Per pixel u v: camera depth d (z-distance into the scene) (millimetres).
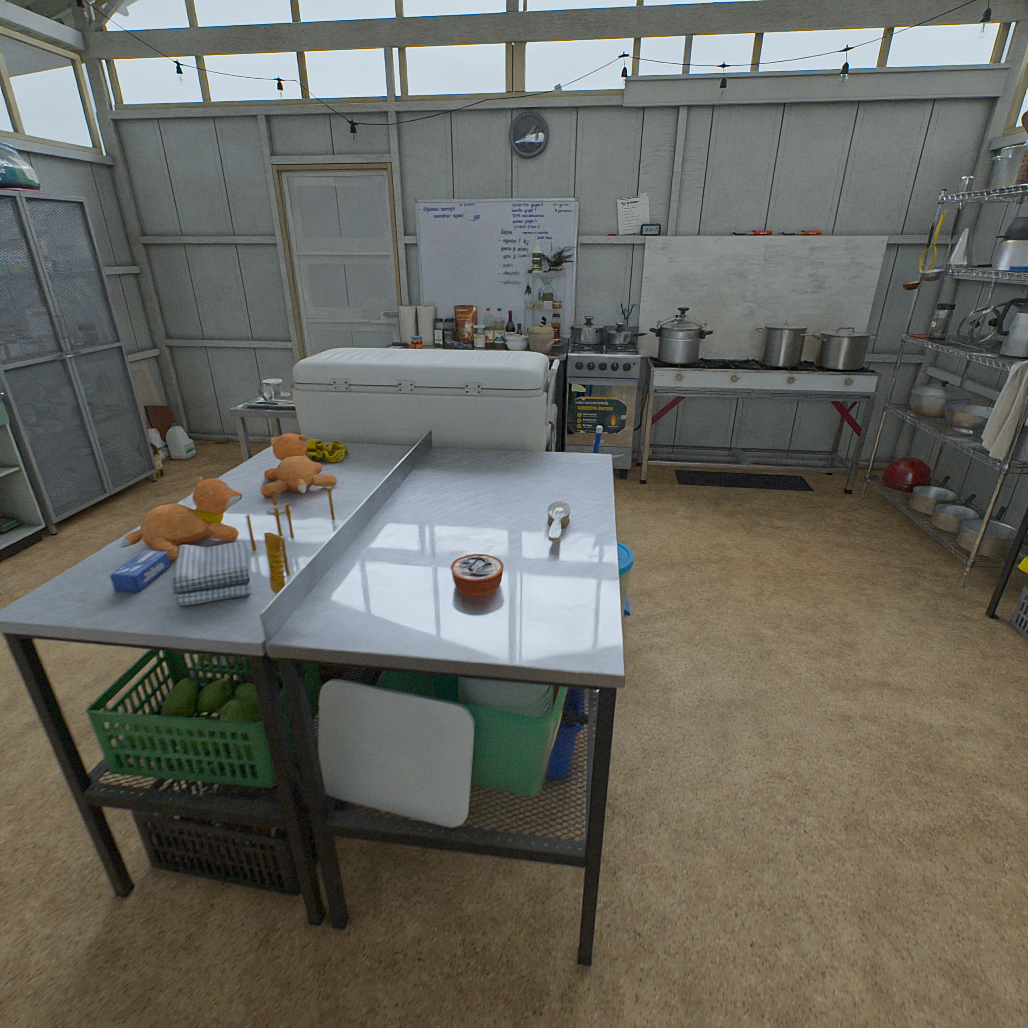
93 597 1271
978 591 2966
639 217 4134
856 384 3834
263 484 1875
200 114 4199
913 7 3463
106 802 1410
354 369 2198
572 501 1752
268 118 4198
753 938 1477
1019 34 3452
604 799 1187
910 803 1836
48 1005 1346
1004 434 2689
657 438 4773
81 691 2295
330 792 1395
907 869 1642
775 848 1698
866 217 3965
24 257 3241
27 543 3382
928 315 4155
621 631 1161
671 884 1602
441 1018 1324
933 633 2644
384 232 4428
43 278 3341
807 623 2713
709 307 4265
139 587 1287
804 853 1685
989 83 3539
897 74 3579
